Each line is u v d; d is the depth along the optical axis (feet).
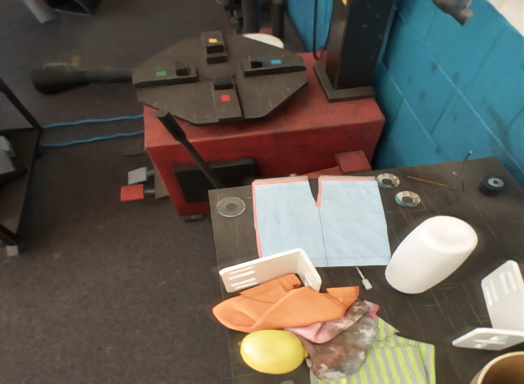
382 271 2.524
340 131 4.819
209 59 4.881
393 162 5.242
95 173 6.900
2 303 5.516
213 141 4.680
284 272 2.455
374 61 4.665
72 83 8.069
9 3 10.541
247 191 2.957
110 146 7.290
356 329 2.252
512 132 3.026
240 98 4.528
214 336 5.116
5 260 5.921
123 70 8.184
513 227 2.686
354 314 2.274
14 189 6.193
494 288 2.329
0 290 5.634
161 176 5.162
